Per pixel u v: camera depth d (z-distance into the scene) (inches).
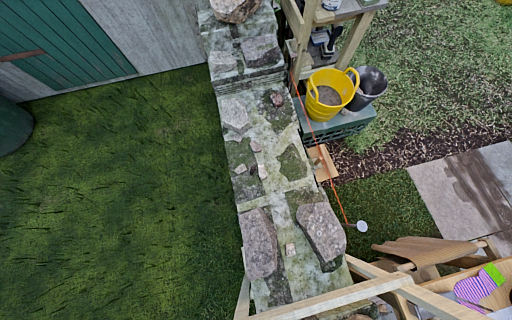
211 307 39.95
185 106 58.81
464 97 57.16
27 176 52.51
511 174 48.56
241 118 33.12
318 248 24.82
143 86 62.52
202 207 47.78
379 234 44.57
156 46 55.91
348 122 44.56
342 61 45.16
